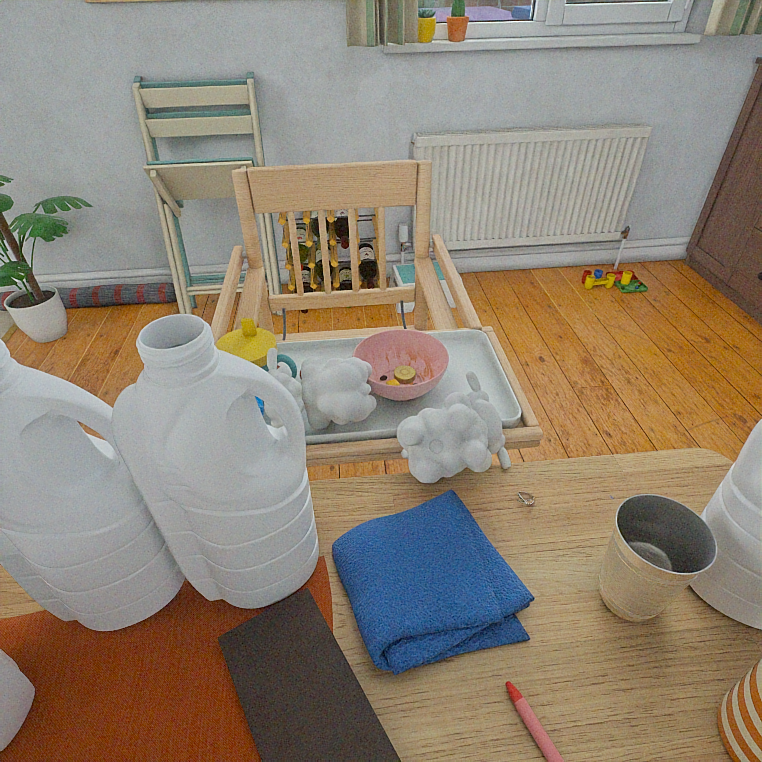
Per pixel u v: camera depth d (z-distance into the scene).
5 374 0.325
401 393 0.640
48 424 0.347
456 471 0.549
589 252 2.555
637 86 2.102
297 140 2.105
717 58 2.065
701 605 0.472
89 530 0.382
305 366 0.620
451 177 2.171
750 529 0.404
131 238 2.297
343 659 0.429
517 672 0.431
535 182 2.221
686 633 0.453
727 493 0.424
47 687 0.427
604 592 0.463
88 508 0.374
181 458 0.337
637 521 0.459
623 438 1.666
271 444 0.407
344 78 1.980
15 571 0.410
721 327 2.154
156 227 2.276
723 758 0.382
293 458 0.408
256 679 0.418
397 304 2.279
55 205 2.174
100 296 2.314
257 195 0.967
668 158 2.307
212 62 1.904
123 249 2.326
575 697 0.415
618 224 2.394
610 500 0.565
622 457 0.614
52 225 1.781
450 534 0.505
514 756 0.385
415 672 0.432
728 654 0.439
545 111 2.129
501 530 0.538
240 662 0.429
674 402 1.797
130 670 0.436
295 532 0.434
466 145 2.099
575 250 2.542
